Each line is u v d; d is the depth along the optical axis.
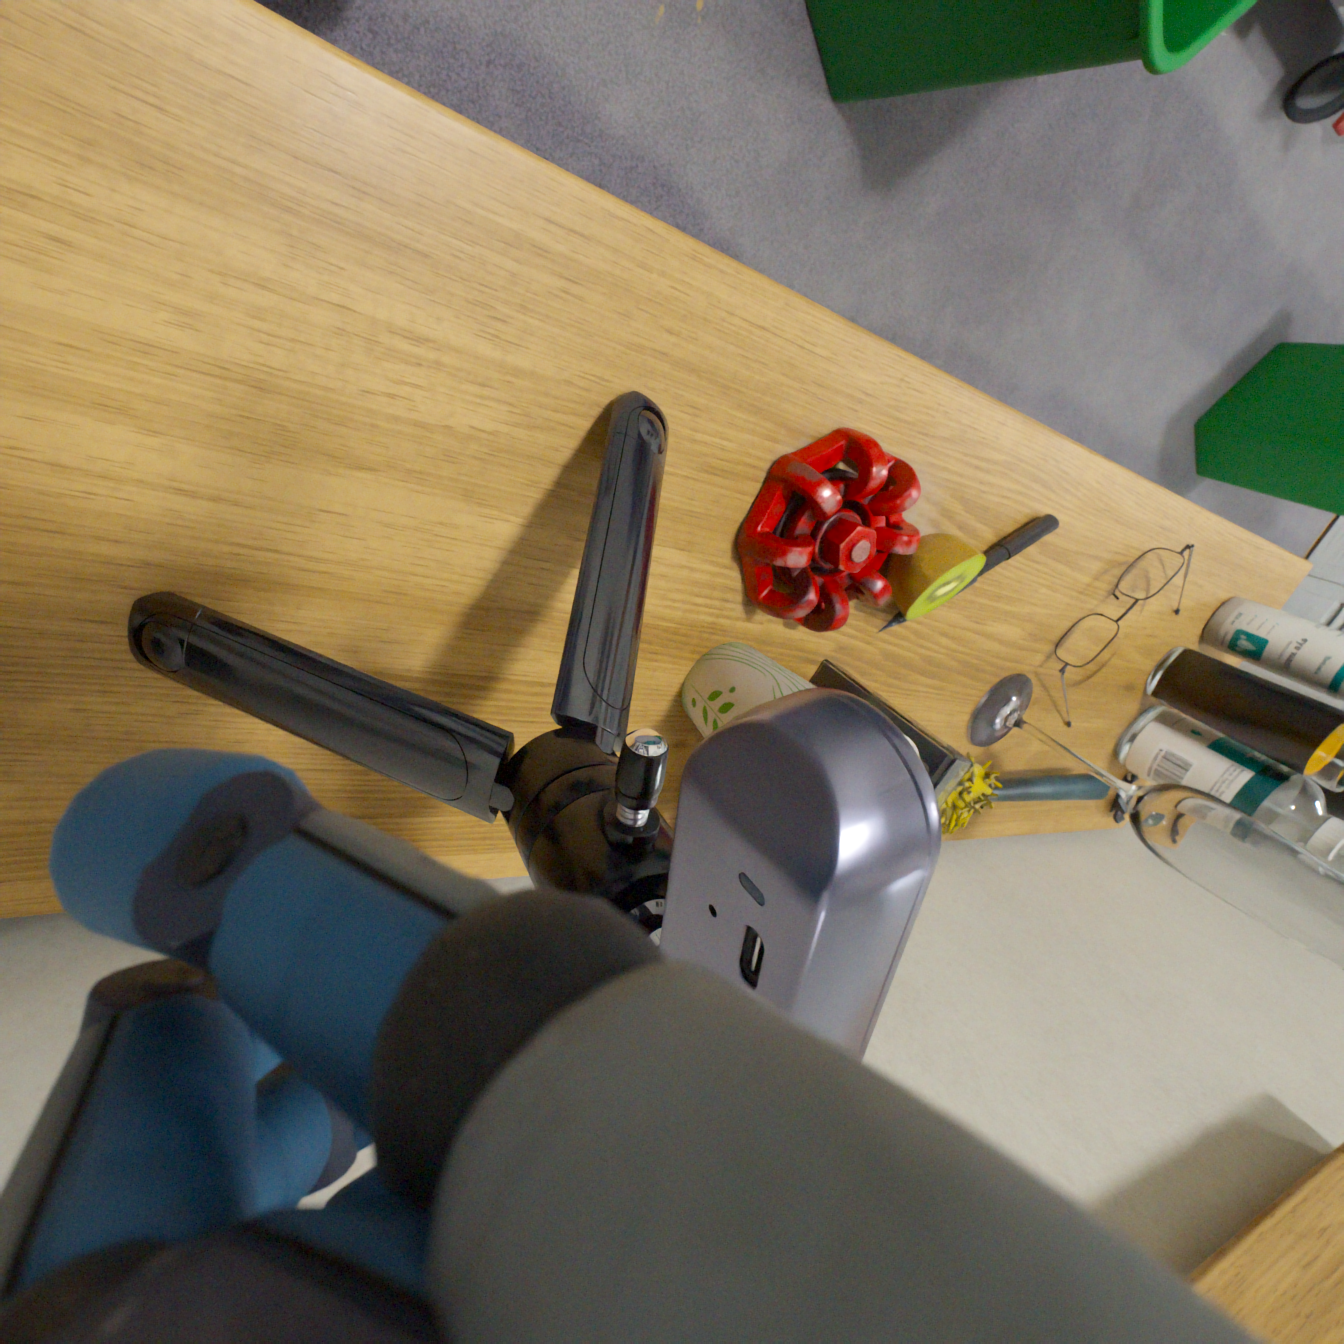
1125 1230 0.354
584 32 0.922
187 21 0.193
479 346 0.264
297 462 0.254
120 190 0.202
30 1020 0.270
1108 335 1.647
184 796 0.057
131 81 0.194
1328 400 1.792
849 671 0.452
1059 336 1.576
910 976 0.470
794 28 1.036
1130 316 1.651
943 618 0.472
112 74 0.192
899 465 0.366
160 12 0.191
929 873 0.105
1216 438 1.944
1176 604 0.617
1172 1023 0.527
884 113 1.156
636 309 0.285
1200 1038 0.523
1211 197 1.590
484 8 0.866
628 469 0.275
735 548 0.364
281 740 0.300
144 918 0.050
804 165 1.135
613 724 0.229
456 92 0.890
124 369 0.220
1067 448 0.450
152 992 0.061
